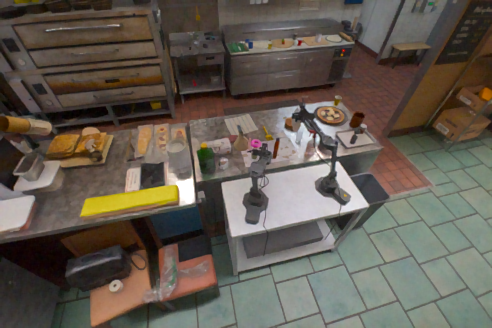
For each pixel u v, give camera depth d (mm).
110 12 2664
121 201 1424
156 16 2860
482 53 2893
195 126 2383
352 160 2235
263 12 4156
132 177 1609
